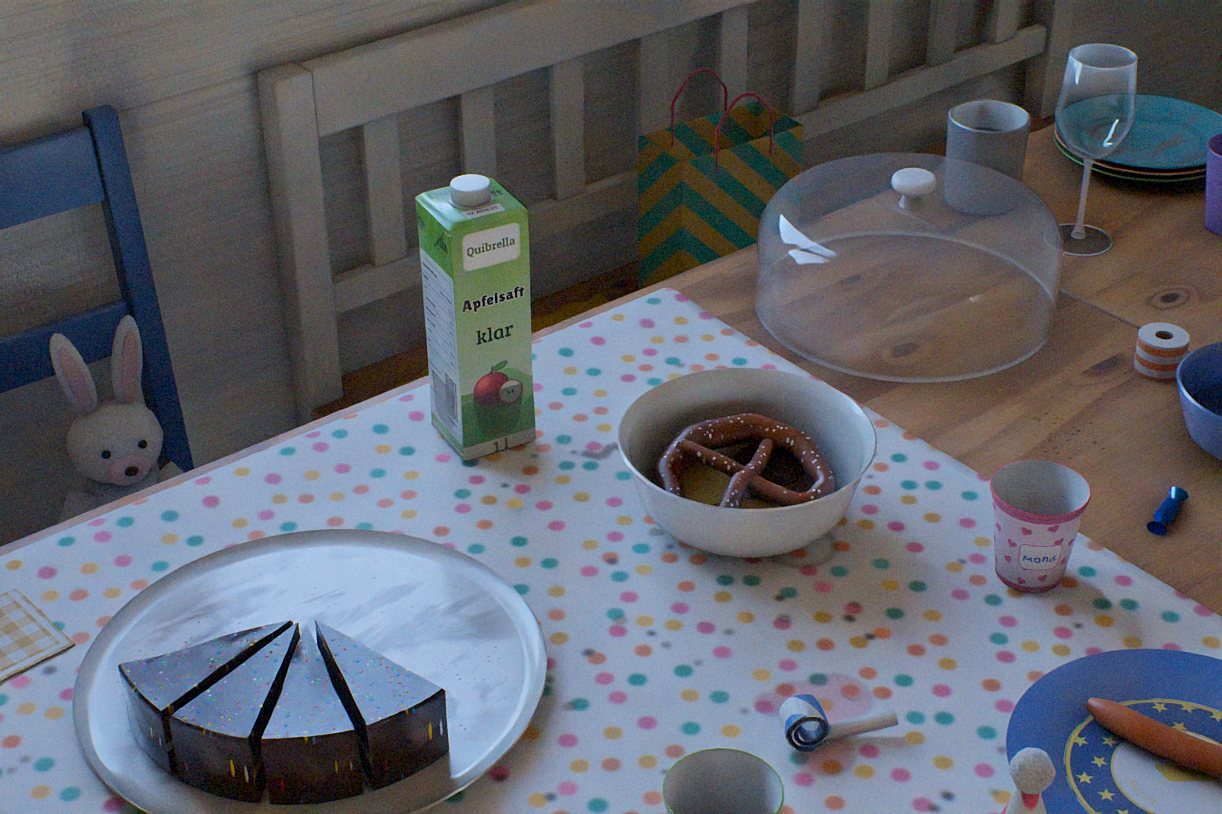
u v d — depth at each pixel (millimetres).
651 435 1535
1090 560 1472
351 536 1483
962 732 1312
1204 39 3138
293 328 2162
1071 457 1590
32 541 1507
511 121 2282
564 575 1463
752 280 1848
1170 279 1842
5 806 1261
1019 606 1426
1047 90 2830
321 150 2127
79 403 1851
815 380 1545
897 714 1328
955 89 2785
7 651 1390
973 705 1335
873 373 1704
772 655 1382
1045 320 1779
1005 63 2755
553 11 2183
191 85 1989
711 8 2337
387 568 1452
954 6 2636
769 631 1405
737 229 2304
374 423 1635
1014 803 1053
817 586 1448
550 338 1752
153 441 1877
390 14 2108
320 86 2027
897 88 2627
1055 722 1307
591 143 2379
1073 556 1477
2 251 1934
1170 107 2108
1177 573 1458
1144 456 1591
